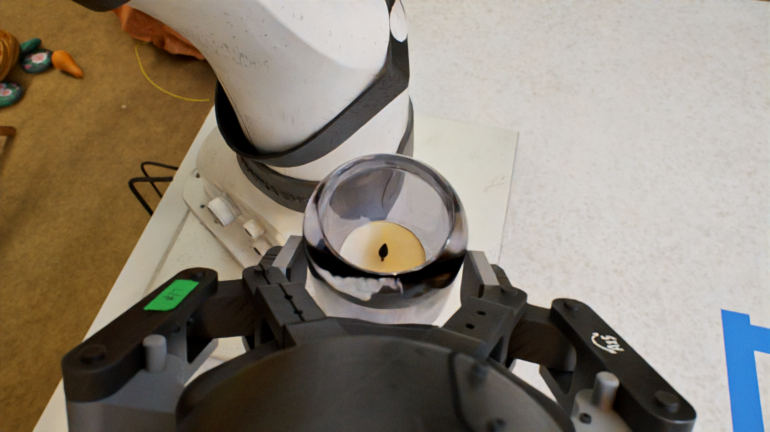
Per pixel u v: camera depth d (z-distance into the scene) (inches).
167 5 7.68
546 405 4.37
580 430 4.50
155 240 19.00
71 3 81.84
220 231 17.94
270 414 2.56
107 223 61.03
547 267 18.03
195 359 5.89
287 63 9.20
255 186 14.15
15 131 68.53
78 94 71.75
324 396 2.60
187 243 18.13
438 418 2.49
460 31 24.27
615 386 4.73
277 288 5.58
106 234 60.27
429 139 20.29
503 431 2.51
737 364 16.21
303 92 10.00
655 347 16.54
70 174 64.77
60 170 65.12
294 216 14.11
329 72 9.69
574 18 24.59
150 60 74.93
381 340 3.12
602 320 5.94
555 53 23.41
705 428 15.29
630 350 5.32
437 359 3.01
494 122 21.42
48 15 80.45
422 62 23.28
